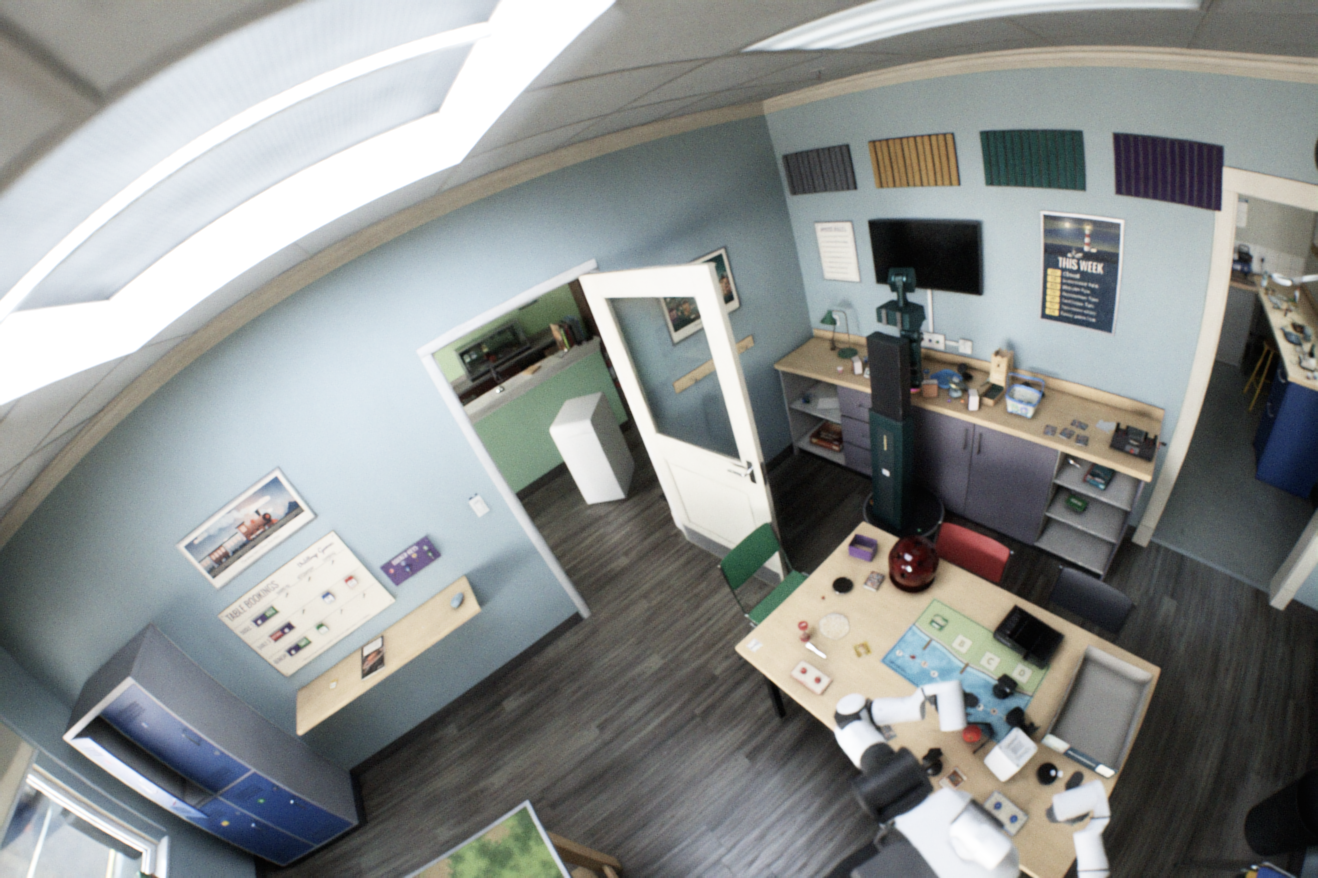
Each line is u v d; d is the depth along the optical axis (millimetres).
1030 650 1317
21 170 103
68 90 94
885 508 2631
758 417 3569
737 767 2044
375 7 463
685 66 1042
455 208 1928
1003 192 1850
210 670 1751
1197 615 1491
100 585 1293
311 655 2094
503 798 2194
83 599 1225
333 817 1949
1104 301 1681
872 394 2289
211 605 1716
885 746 864
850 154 2434
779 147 2810
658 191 2499
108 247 541
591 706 2586
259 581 1861
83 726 967
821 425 3825
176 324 997
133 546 1404
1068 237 1681
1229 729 973
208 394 1526
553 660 2954
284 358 1702
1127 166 1226
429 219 1879
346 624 2184
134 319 828
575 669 2846
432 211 1855
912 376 2298
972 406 2273
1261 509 1583
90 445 1176
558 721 2553
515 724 2603
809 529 3206
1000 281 2152
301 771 1955
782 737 2101
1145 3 398
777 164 2913
